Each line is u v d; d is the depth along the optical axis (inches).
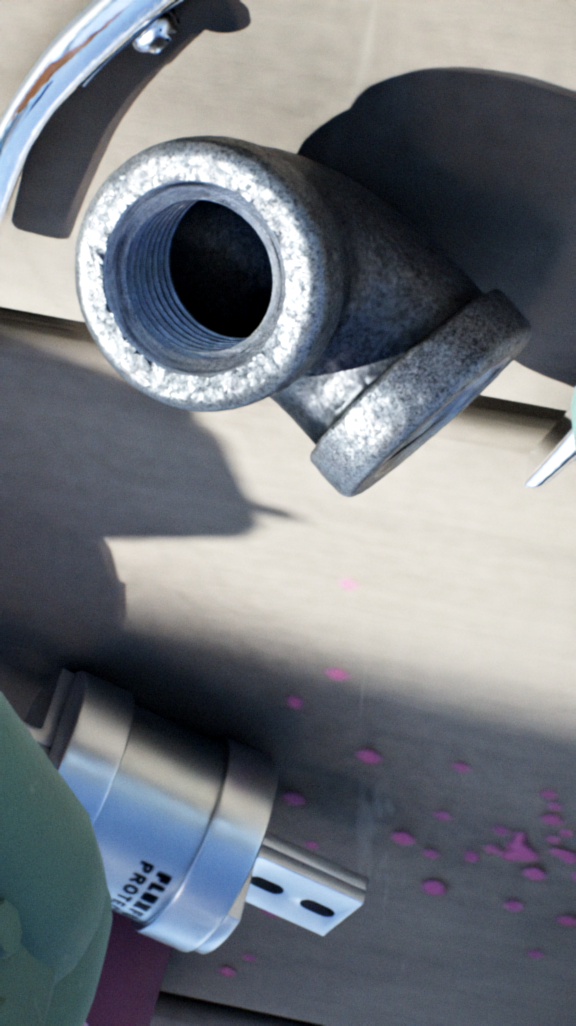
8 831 4.63
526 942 14.70
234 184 9.21
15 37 10.08
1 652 13.54
